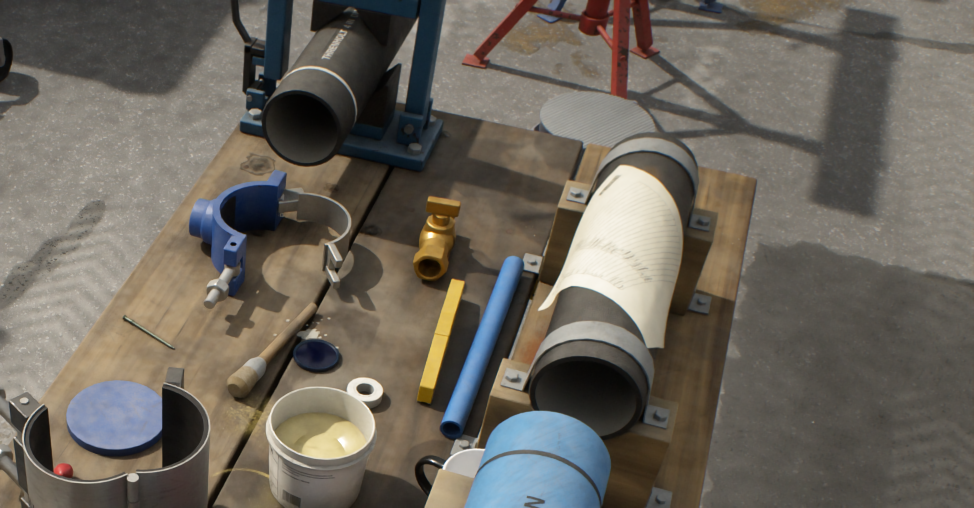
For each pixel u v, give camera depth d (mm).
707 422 1589
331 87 1775
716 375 1649
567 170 1973
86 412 1574
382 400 1611
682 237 1553
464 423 1553
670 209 1541
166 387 1343
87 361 1656
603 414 1438
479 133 2044
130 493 1262
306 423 1490
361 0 1861
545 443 1203
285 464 1426
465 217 1885
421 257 1747
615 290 1417
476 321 1720
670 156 1605
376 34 1888
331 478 1418
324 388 1473
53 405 1599
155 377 1636
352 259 1812
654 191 1551
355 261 1809
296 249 1827
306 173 1960
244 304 1740
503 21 3680
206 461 1309
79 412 1574
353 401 1466
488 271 1796
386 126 1991
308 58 1827
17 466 1399
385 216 1885
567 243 1723
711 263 1813
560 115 3086
